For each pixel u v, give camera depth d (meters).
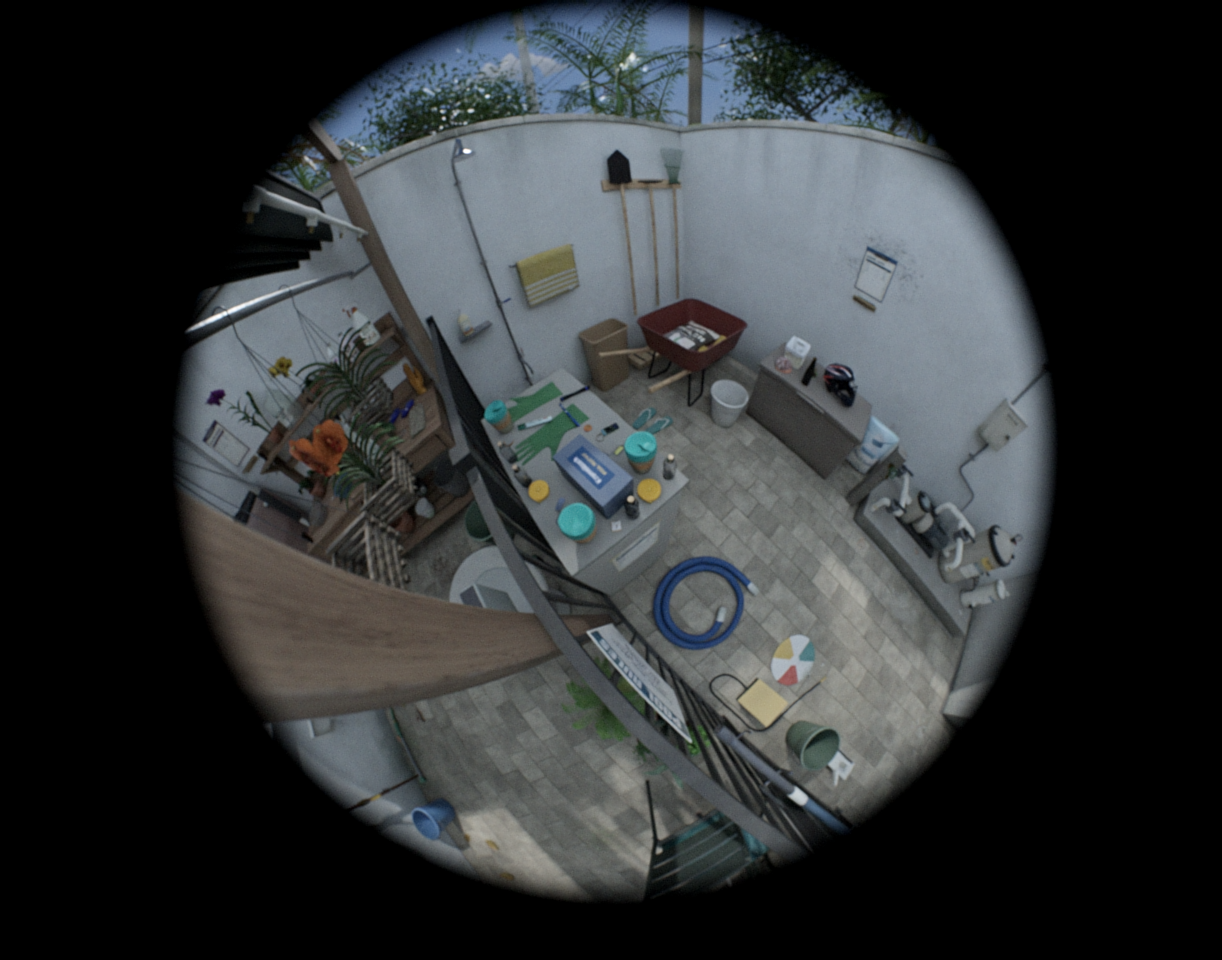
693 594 1.342
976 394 0.487
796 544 1.382
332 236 0.434
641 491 0.750
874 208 0.539
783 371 1.520
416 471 1.161
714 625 1.182
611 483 0.680
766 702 0.790
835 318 1.277
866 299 0.971
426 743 0.703
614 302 2.040
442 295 1.148
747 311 1.964
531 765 0.723
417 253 0.869
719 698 0.924
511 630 0.285
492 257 1.194
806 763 0.423
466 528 1.425
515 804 0.513
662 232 1.761
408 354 1.162
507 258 1.260
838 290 1.122
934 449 0.904
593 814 0.500
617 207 1.391
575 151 0.909
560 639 0.314
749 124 0.658
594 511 0.750
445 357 1.088
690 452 1.900
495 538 0.417
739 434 1.937
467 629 0.200
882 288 0.820
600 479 0.690
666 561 1.484
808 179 0.729
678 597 1.346
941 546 0.753
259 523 0.482
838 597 1.092
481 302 1.357
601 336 2.151
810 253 1.121
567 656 0.297
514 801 0.528
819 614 1.073
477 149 0.628
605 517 0.724
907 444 1.132
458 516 1.801
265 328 0.394
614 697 0.254
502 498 0.636
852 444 1.221
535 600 0.352
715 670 1.043
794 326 1.647
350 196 0.348
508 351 1.737
